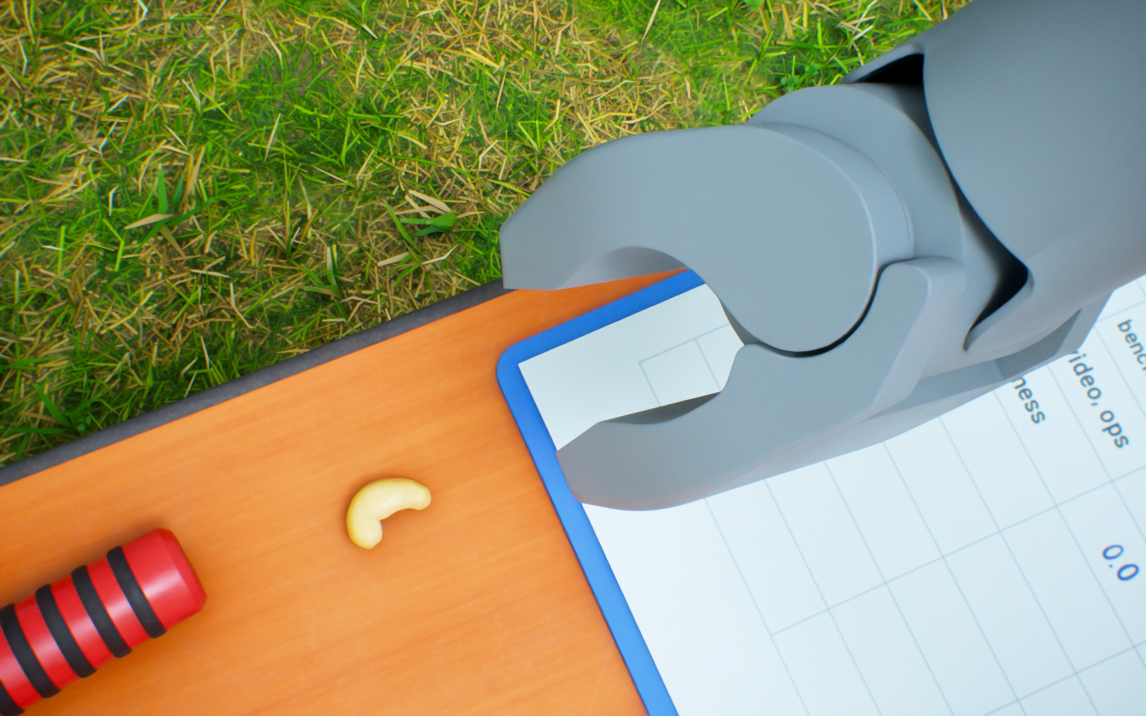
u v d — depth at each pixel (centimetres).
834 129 35.6
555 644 52.4
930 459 53.8
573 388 54.1
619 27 139.5
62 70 137.1
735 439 37.0
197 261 133.1
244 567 52.8
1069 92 31.4
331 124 136.5
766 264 35.7
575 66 138.4
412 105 137.1
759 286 35.9
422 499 52.4
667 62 138.7
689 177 36.8
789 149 34.9
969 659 52.2
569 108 137.4
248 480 53.5
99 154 135.3
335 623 52.4
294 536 53.1
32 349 130.9
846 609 52.5
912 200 34.5
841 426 35.6
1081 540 53.3
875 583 52.7
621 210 38.4
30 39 137.8
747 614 52.3
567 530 53.0
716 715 51.5
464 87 137.7
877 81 37.7
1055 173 32.1
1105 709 51.9
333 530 53.2
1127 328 55.2
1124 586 52.9
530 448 53.7
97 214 133.9
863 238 33.9
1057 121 31.7
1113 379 54.7
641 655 52.1
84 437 54.0
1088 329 39.7
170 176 135.0
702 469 37.8
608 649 52.4
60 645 49.2
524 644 52.4
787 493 53.4
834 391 35.0
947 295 33.6
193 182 133.3
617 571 52.6
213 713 51.6
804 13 140.2
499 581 52.9
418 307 132.6
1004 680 52.0
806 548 52.9
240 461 53.7
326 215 134.4
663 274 55.7
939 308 33.7
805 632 52.2
